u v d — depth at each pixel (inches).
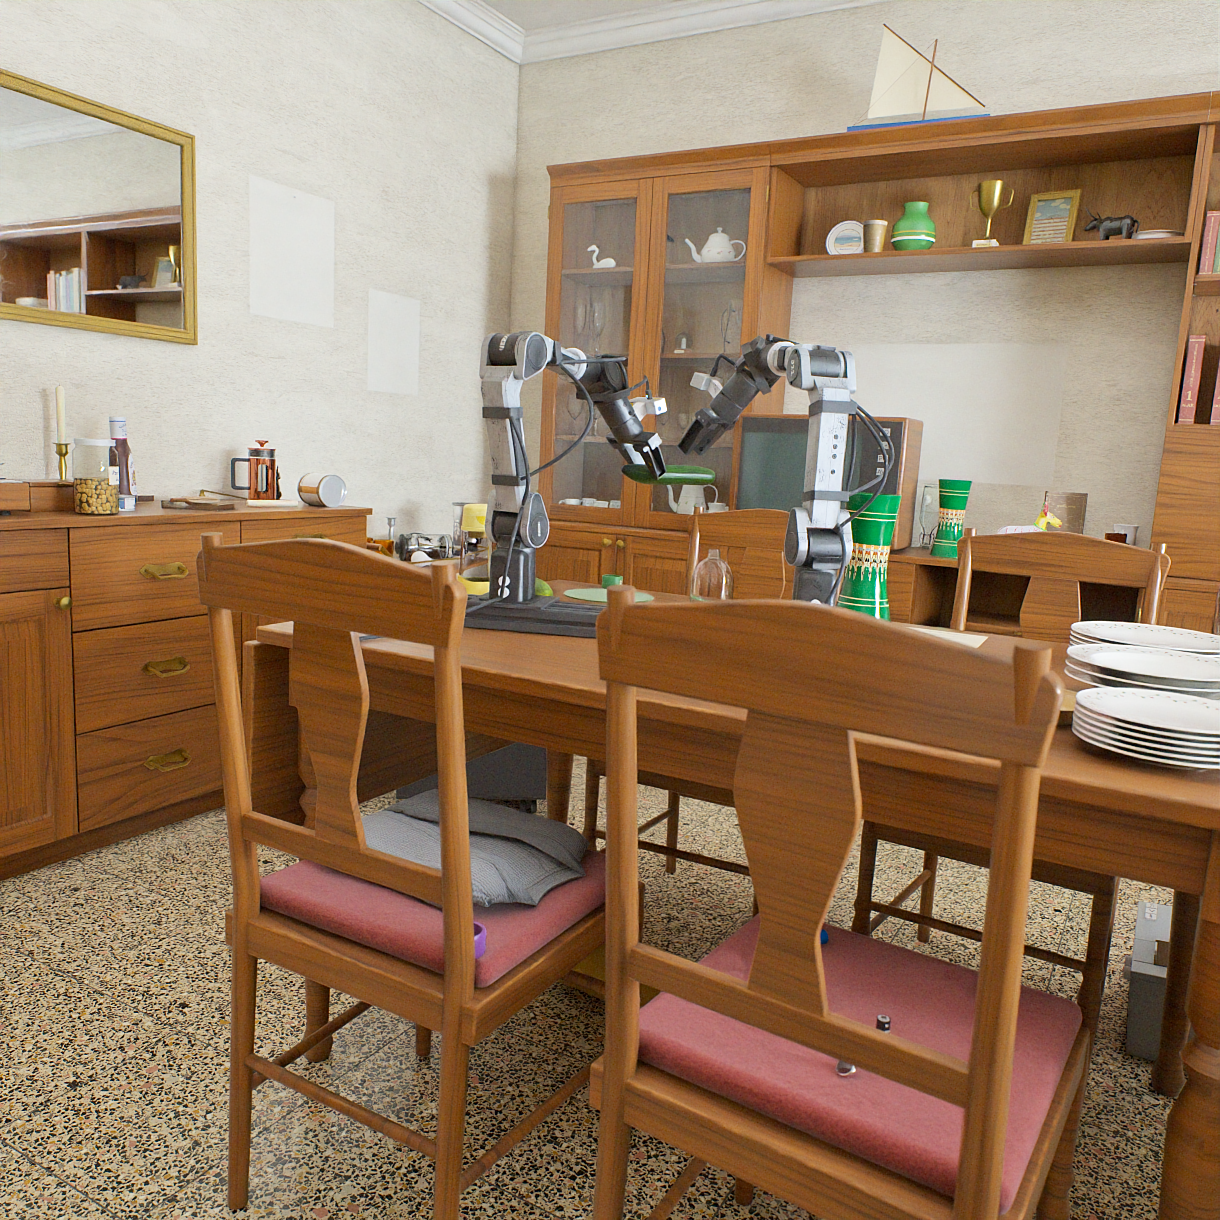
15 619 88.32
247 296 126.37
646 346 147.80
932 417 141.24
